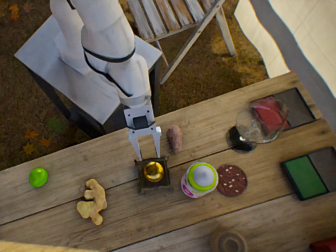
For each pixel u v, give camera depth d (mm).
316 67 1313
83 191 899
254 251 785
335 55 1195
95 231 859
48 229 881
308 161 819
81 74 998
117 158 915
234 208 823
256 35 1663
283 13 1394
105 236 851
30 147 1788
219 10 1305
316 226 782
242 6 1715
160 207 852
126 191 881
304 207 799
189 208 840
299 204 803
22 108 1882
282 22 1427
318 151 833
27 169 948
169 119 929
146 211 855
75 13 784
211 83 1743
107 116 938
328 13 1160
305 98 887
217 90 1722
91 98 965
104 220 865
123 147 923
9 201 925
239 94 920
